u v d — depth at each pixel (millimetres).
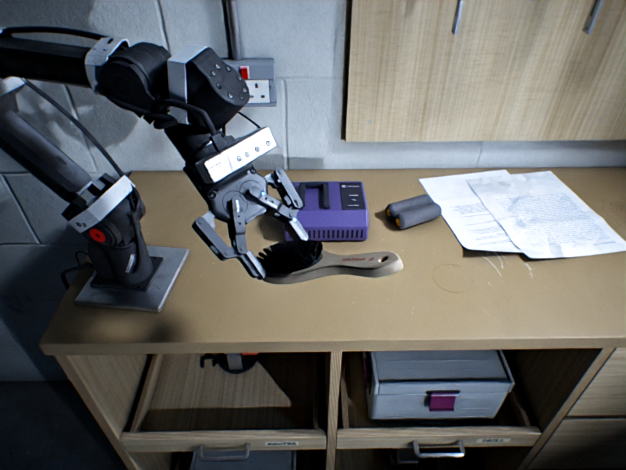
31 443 1459
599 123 975
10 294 1329
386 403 927
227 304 741
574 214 922
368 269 454
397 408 941
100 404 842
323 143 1016
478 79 907
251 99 897
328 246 851
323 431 933
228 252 527
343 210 838
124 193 693
